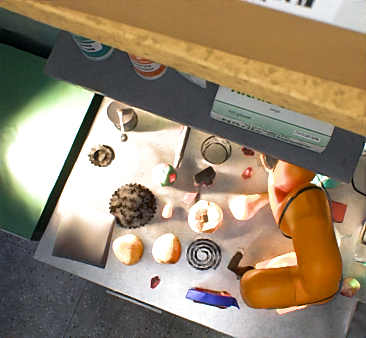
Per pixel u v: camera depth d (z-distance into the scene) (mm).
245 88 208
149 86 1086
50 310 2416
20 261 2449
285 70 197
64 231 1555
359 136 1057
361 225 1547
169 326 2387
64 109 1605
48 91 1614
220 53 199
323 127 996
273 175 1172
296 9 146
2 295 2432
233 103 1008
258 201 1521
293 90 196
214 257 1551
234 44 186
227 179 1578
